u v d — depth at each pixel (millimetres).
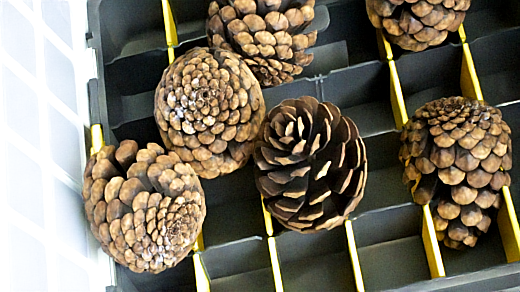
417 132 573
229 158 575
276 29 587
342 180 551
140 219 547
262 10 592
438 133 563
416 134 573
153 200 547
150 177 551
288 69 598
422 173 596
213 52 587
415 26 577
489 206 566
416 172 573
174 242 563
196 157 568
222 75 568
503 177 566
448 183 560
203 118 565
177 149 574
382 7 582
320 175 536
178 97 569
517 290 597
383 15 583
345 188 572
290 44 590
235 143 572
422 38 585
